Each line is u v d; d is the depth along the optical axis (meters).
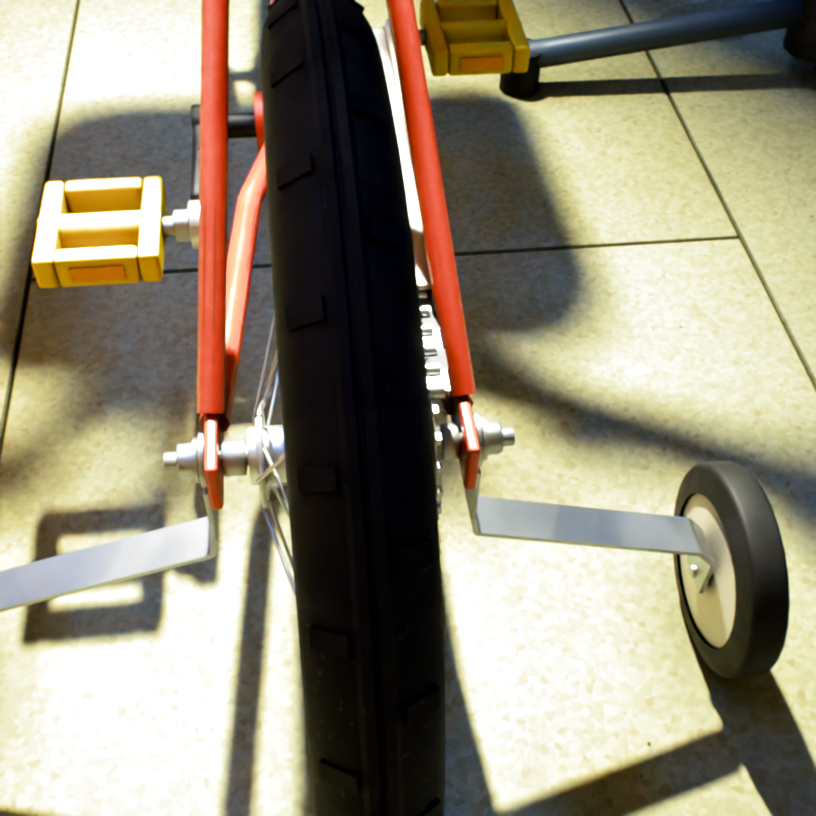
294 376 0.305
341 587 0.300
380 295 0.305
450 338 0.497
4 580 0.557
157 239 0.612
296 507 0.307
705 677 0.645
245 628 0.662
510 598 0.679
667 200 0.956
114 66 1.090
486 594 0.681
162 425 0.771
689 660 0.652
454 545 0.706
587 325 0.847
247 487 0.735
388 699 0.306
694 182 0.974
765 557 0.558
